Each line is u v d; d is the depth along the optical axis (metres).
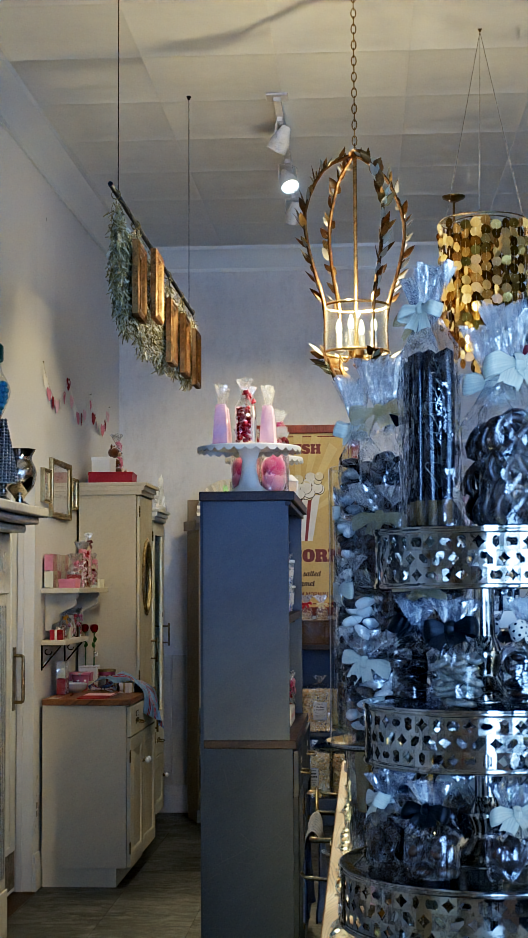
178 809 9.613
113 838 7.268
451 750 1.478
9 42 6.114
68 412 8.150
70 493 8.097
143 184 8.267
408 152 7.705
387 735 1.530
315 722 9.223
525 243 5.828
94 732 7.314
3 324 6.690
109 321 9.508
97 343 9.067
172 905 6.841
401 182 8.265
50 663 7.617
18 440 6.959
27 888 7.146
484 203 8.754
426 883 1.478
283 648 5.387
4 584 6.248
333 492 9.709
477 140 7.504
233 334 9.847
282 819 5.340
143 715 7.735
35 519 6.315
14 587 7.203
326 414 9.766
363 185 8.329
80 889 7.209
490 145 7.571
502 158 7.811
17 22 5.896
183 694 9.683
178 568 9.749
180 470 9.798
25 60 6.298
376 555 1.599
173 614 9.727
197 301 9.879
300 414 9.777
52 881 7.274
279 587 5.405
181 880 7.415
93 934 6.283
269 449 5.607
